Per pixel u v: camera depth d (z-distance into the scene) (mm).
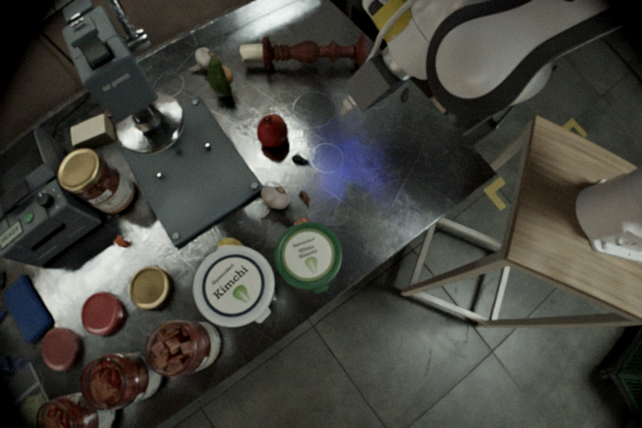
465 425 1325
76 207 528
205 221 608
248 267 460
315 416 1312
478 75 255
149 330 560
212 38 737
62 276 576
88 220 568
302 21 773
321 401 1330
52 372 526
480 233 1426
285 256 532
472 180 673
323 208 640
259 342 566
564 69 1914
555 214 659
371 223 636
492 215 1598
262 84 713
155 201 614
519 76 245
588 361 1418
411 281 1353
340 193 650
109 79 328
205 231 615
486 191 1631
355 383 1356
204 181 630
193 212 612
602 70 1949
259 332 570
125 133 436
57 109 621
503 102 265
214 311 442
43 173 502
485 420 1333
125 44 350
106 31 331
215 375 546
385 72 411
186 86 704
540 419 1339
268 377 1345
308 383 1347
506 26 232
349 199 648
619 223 571
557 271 625
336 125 693
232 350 560
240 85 710
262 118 689
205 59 672
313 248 538
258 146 670
